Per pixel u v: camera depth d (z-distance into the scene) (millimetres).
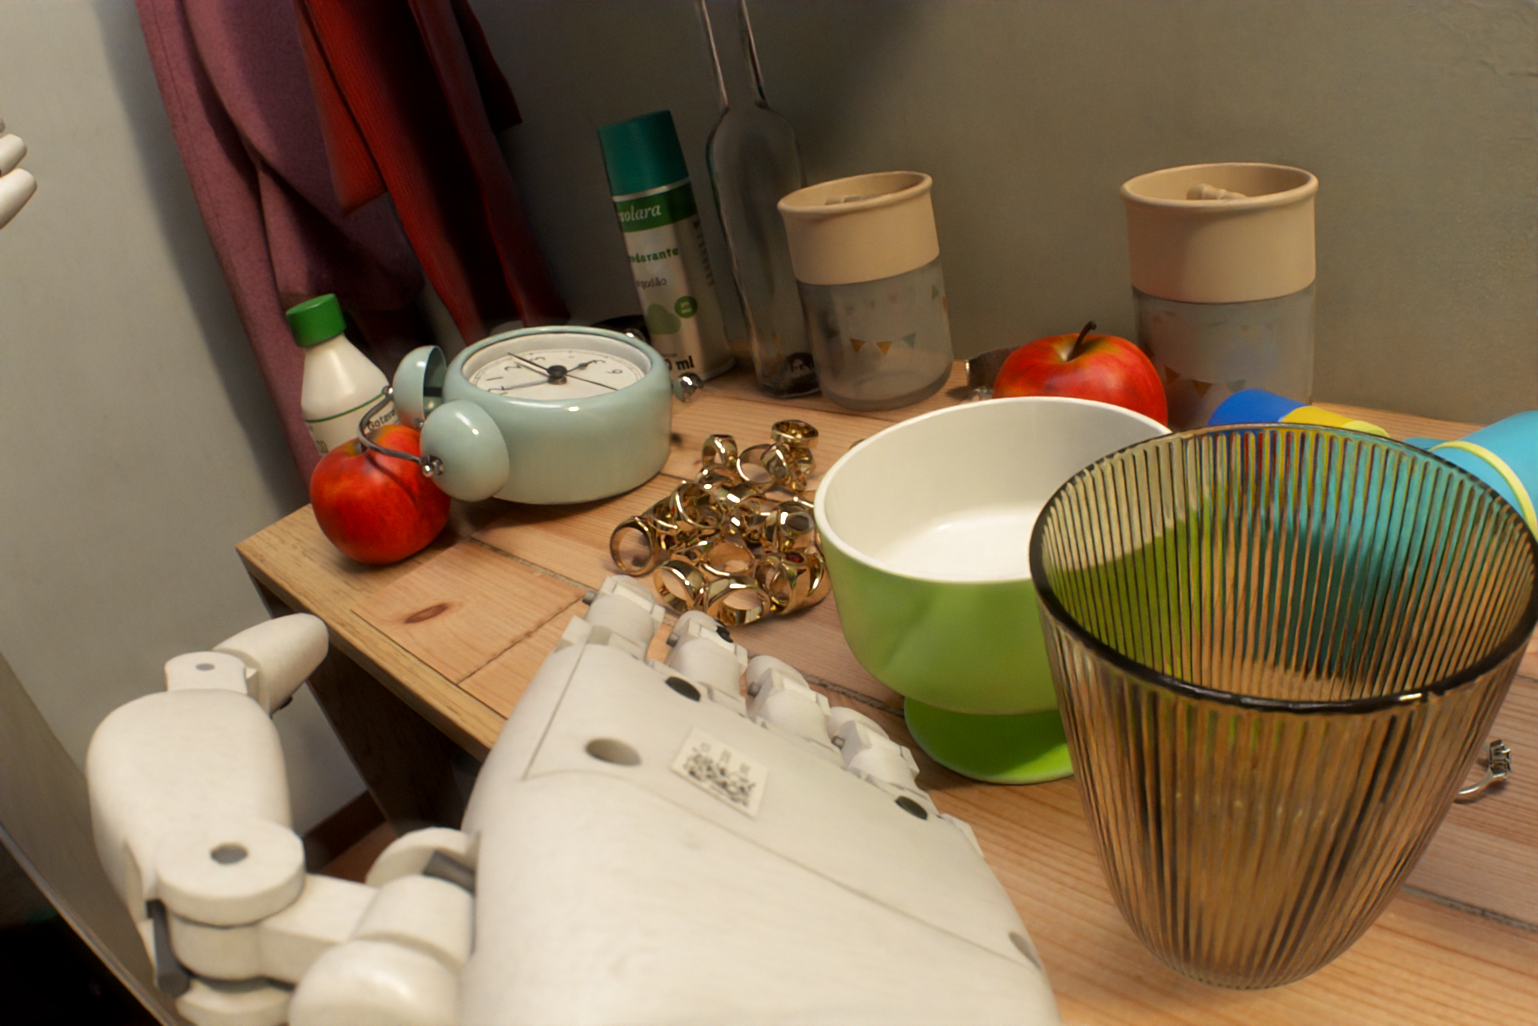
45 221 893
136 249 982
